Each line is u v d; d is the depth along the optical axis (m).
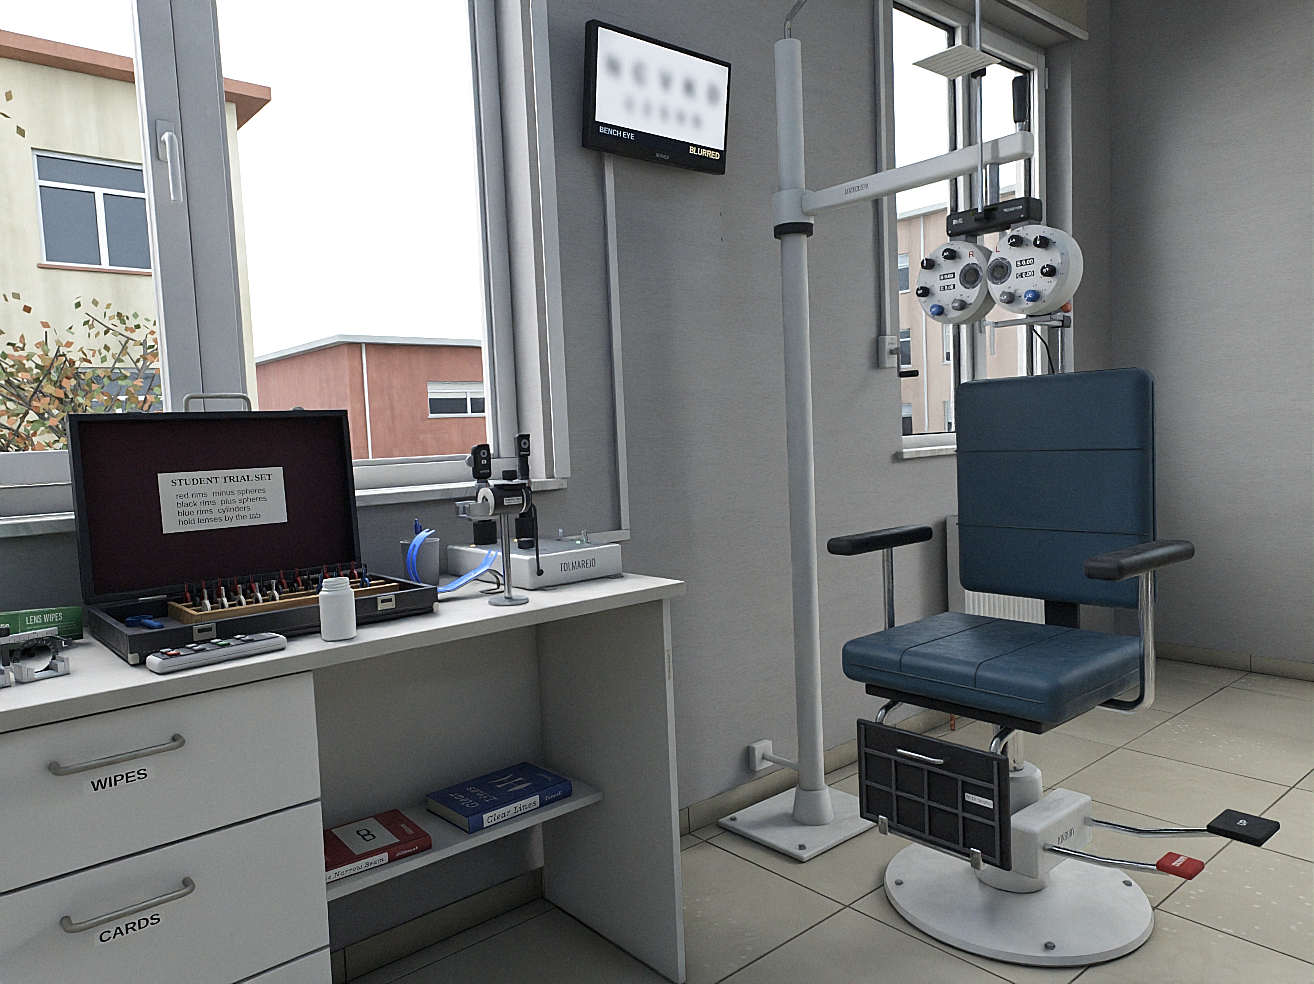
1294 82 3.444
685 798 2.416
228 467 1.607
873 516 2.923
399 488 1.962
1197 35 3.672
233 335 1.764
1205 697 3.385
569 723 1.986
